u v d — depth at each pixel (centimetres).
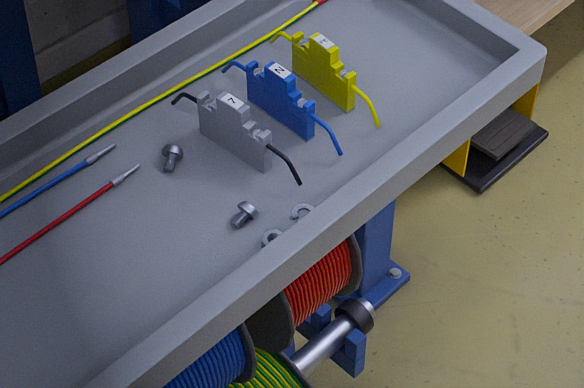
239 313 45.9
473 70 58.5
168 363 43.4
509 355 117.4
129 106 54.1
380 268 118.5
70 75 124.5
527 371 116.3
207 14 56.4
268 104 54.0
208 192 51.0
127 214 49.6
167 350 43.0
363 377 113.6
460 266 124.7
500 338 118.7
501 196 132.4
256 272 45.9
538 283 124.2
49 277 46.9
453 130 53.1
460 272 124.1
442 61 58.8
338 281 66.8
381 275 119.8
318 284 65.0
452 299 121.5
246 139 51.1
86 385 41.6
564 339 119.5
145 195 50.4
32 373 43.7
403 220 128.3
